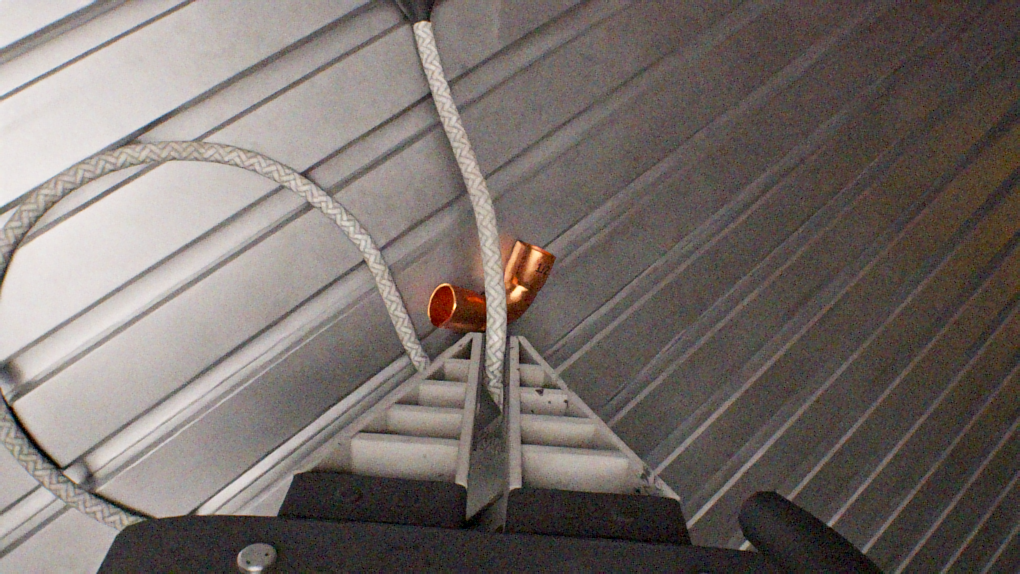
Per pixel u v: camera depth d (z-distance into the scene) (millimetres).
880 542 379
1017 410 439
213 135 209
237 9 208
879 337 359
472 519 276
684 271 296
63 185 188
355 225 225
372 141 243
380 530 118
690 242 309
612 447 160
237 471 222
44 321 194
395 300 234
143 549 112
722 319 310
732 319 311
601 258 276
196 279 211
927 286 374
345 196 228
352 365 235
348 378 235
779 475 336
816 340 338
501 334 201
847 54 328
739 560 118
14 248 185
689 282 298
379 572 109
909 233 362
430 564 112
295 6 215
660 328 293
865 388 358
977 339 413
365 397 251
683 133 288
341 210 223
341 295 243
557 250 281
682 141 288
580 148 267
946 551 410
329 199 221
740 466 326
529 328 265
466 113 244
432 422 166
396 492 136
